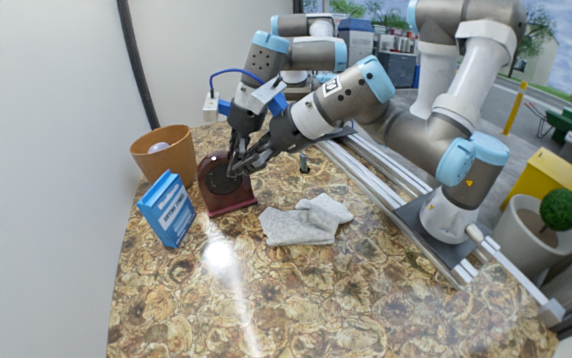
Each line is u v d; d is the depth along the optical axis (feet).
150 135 1.928
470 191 0.918
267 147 1.060
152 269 1.226
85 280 0.837
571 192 1.644
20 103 0.579
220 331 0.920
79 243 0.899
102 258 1.076
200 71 2.839
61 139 0.913
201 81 2.930
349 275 1.172
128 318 0.917
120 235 1.407
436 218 1.129
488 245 1.027
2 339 0.236
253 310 1.027
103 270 1.040
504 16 0.428
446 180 0.662
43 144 0.749
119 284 1.100
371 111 0.819
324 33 1.346
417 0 0.740
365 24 11.418
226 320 0.975
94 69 1.358
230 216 1.645
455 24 0.634
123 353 0.739
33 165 0.660
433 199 1.195
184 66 2.705
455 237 1.046
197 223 1.589
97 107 1.402
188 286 1.141
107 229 1.248
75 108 1.083
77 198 0.991
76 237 0.888
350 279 1.149
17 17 0.453
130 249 1.353
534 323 0.600
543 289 1.953
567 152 5.030
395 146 0.865
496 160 0.761
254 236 1.474
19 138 0.576
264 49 0.978
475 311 0.811
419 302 0.953
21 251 0.483
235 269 1.253
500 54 0.502
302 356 0.808
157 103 2.842
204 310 1.018
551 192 1.973
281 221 1.453
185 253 1.351
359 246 1.342
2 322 0.270
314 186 1.901
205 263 1.288
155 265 1.254
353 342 0.840
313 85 2.209
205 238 1.465
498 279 0.920
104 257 1.102
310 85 2.201
